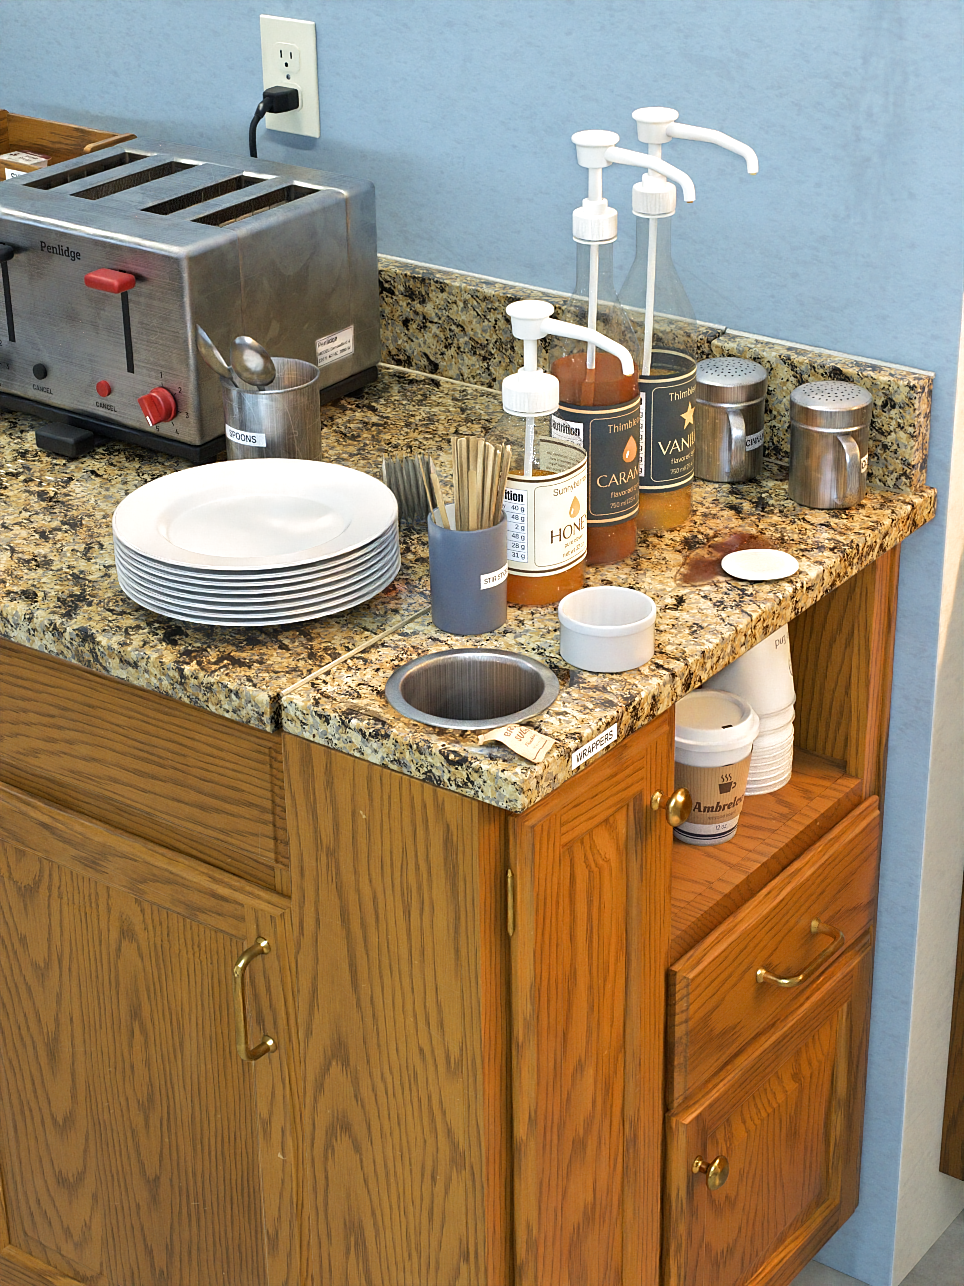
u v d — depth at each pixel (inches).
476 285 93.62
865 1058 96.76
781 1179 91.46
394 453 89.13
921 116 80.89
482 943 70.89
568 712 70.92
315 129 96.52
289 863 74.61
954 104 80.03
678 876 84.27
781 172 84.85
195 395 85.82
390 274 95.66
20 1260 93.71
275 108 95.73
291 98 96.00
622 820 74.96
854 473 81.90
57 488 86.71
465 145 92.64
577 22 87.61
